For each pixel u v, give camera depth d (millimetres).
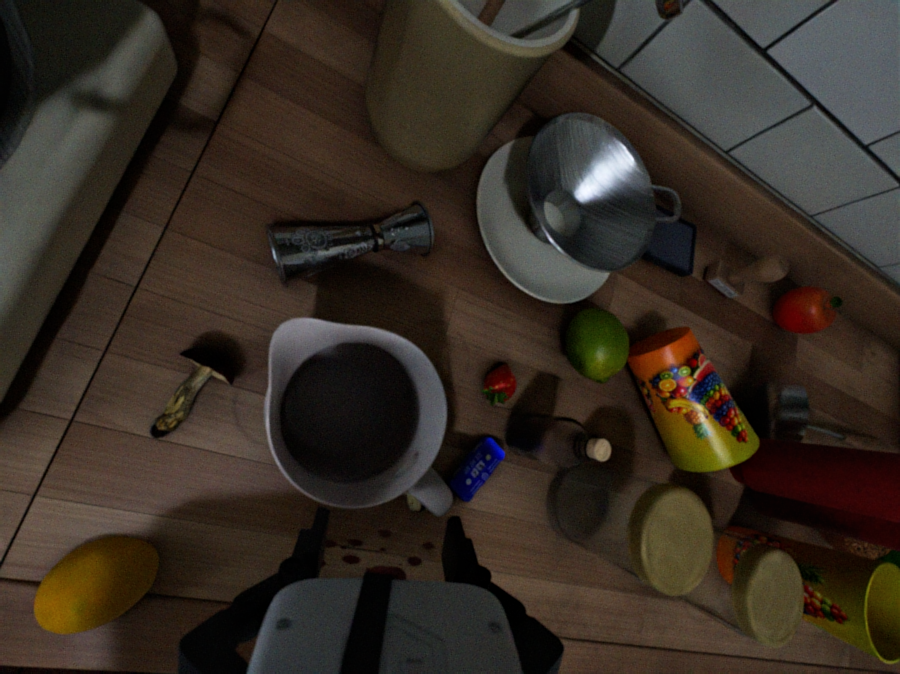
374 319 317
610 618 374
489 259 365
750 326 505
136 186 264
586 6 308
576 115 328
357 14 340
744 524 460
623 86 357
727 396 363
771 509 448
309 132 313
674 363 360
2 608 218
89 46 210
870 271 498
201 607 253
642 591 392
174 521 252
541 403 370
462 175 363
